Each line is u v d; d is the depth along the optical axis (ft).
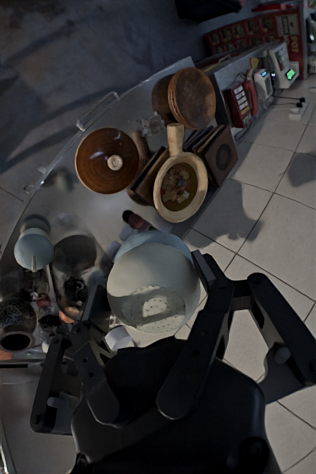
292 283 1.274
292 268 1.326
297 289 1.230
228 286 0.251
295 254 1.358
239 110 1.727
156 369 0.171
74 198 1.103
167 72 0.968
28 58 1.100
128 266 0.332
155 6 1.476
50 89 1.753
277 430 0.720
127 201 1.475
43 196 0.917
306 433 0.582
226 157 1.807
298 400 0.787
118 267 0.346
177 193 1.658
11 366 1.183
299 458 0.463
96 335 0.285
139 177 1.429
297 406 0.762
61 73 1.679
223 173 1.912
